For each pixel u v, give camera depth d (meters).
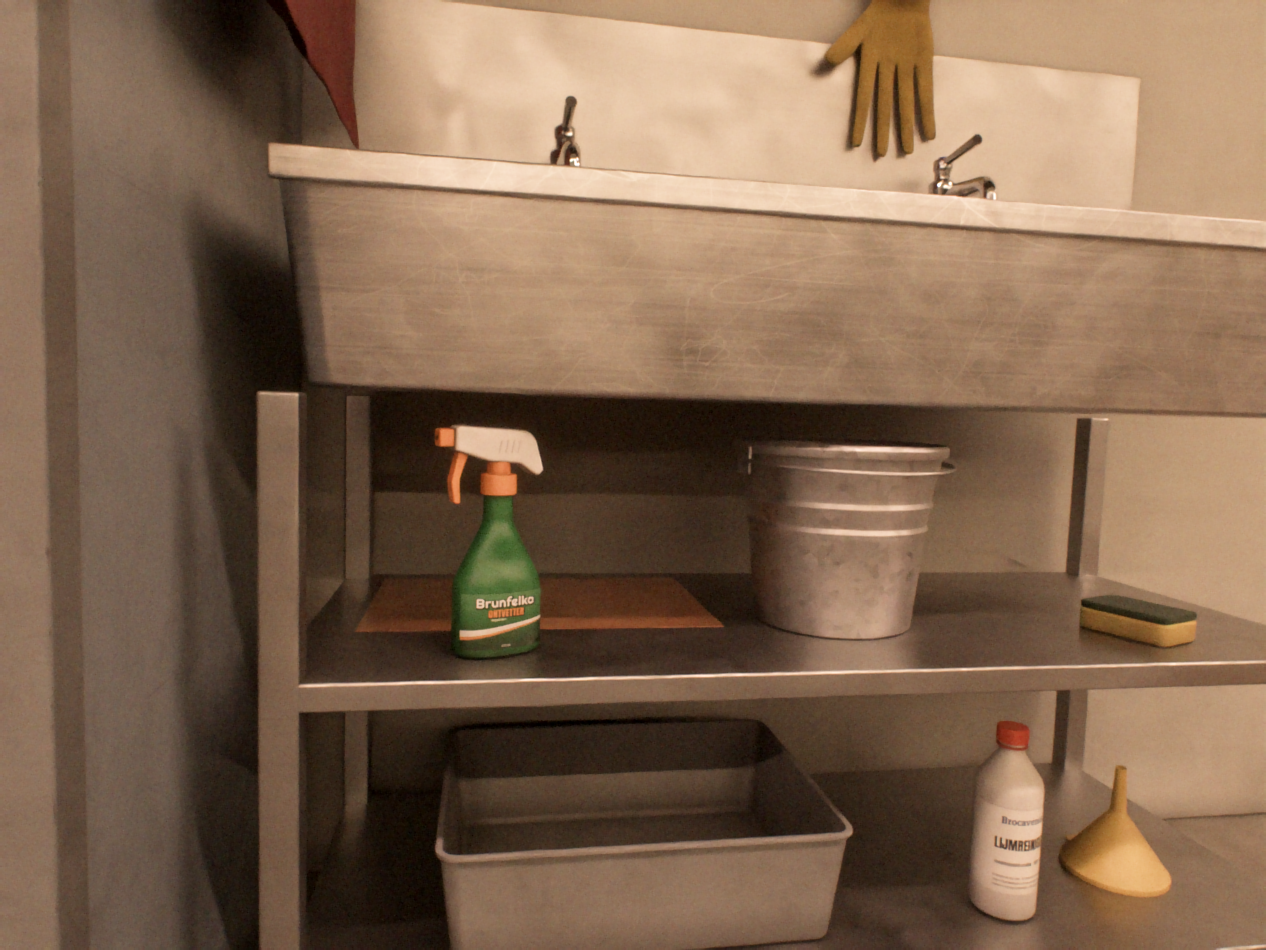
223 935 0.826
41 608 0.476
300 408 0.665
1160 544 1.378
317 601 1.159
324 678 0.694
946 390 0.807
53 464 0.477
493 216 0.709
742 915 0.825
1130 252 0.812
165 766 0.667
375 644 0.794
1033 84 1.267
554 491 1.202
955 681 0.778
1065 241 0.799
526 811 1.066
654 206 0.730
